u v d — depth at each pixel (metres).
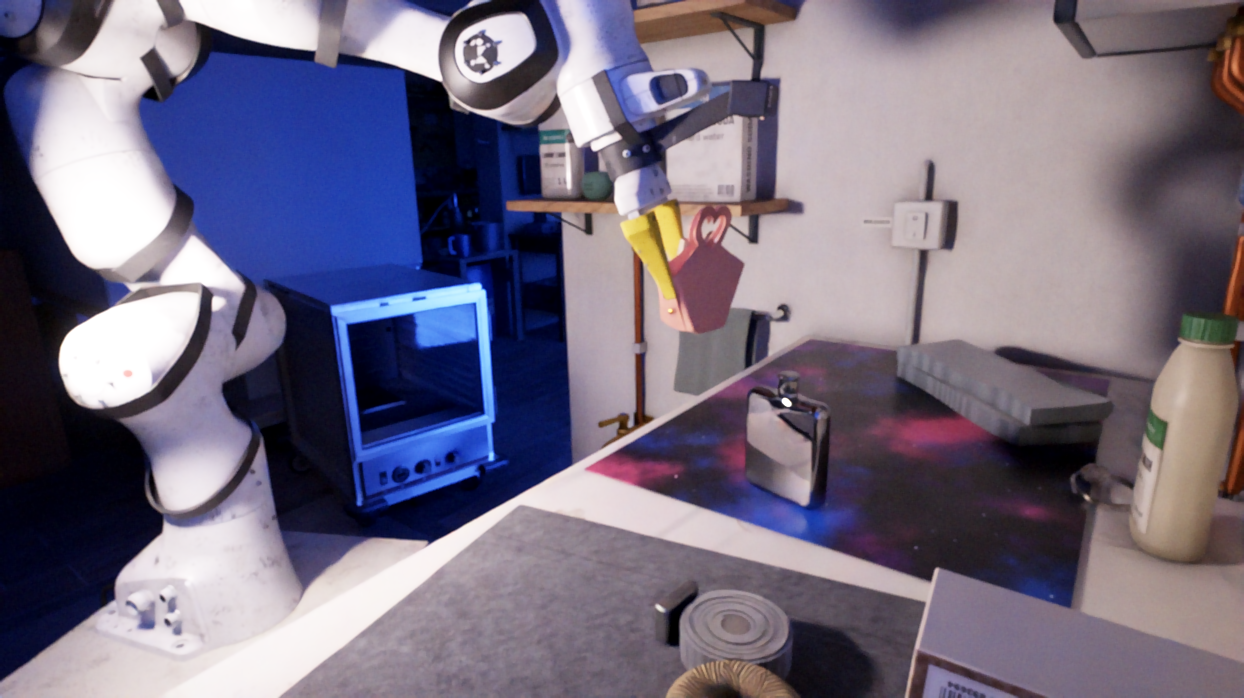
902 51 1.117
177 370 0.652
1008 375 0.877
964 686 0.221
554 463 2.837
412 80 8.558
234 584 0.758
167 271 0.724
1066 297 1.053
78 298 2.568
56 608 1.981
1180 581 0.543
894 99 1.140
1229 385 0.528
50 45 0.579
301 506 2.541
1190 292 0.961
